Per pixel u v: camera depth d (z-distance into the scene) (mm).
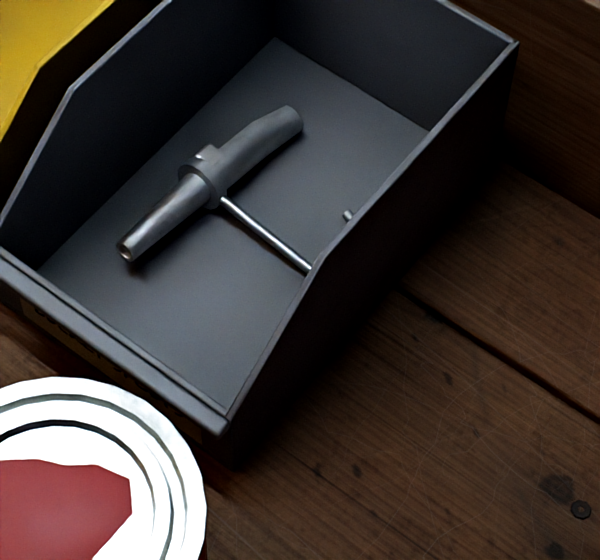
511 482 541
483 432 551
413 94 605
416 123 617
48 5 647
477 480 541
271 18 628
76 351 556
